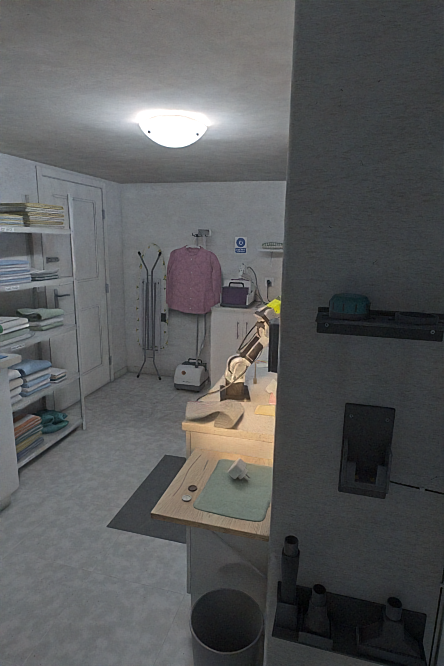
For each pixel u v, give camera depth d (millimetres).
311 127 798
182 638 1618
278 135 2213
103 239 4115
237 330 3754
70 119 1978
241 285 3852
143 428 3385
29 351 3225
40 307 3308
